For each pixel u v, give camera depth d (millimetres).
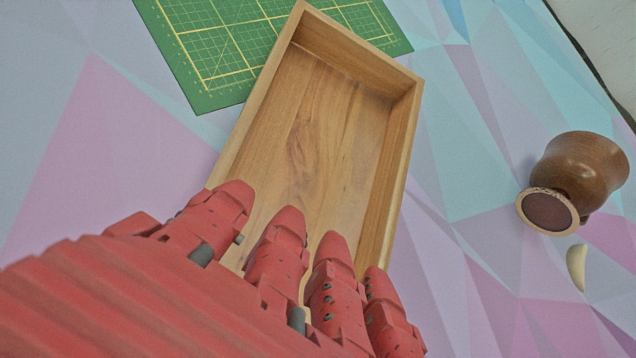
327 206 349
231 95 357
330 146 374
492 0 645
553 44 686
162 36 348
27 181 266
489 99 540
